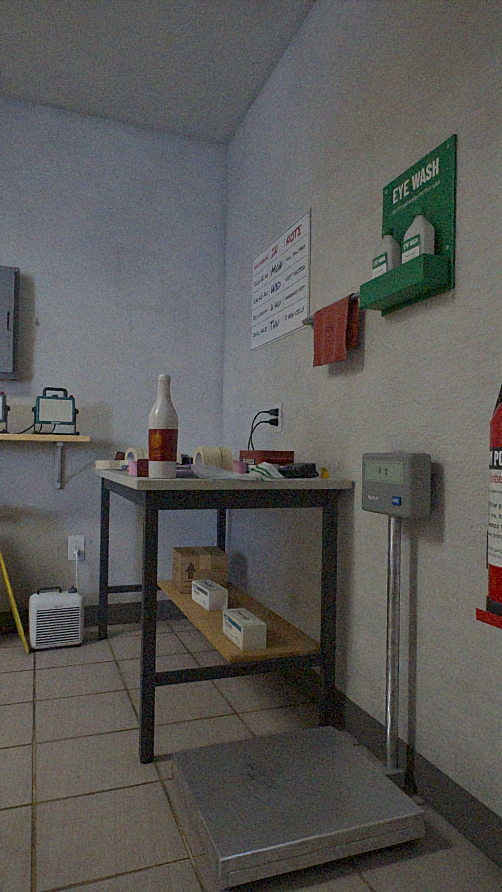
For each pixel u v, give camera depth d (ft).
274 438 7.720
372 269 5.122
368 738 5.411
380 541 5.309
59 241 8.997
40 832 4.173
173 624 9.329
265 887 3.676
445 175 4.519
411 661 4.839
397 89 5.202
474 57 4.279
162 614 9.514
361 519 5.625
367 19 5.711
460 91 4.415
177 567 8.258
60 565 8.971
